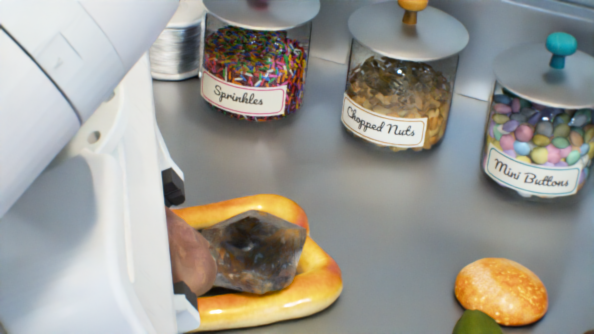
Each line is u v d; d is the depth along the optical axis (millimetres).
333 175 1000
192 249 628
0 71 355
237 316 834
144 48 397
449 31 1006
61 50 365
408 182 1001
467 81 1110
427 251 931
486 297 870
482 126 1079
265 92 1023
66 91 372
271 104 1030
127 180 556
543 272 923
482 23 1081
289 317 848
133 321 500
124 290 495
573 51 956
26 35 356
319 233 937
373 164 1018
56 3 359
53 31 361
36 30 358
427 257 925
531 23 1067
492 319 813
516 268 892
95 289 493
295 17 1005
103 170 515
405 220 960
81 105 382
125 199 550
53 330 500
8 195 379
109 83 389
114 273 492
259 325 846
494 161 985
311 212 957
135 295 503
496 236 954
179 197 649
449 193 994
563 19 1056
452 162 1030
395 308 876
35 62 365
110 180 512
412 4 990
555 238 958
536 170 967
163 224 577
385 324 861
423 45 984
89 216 505
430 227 956
